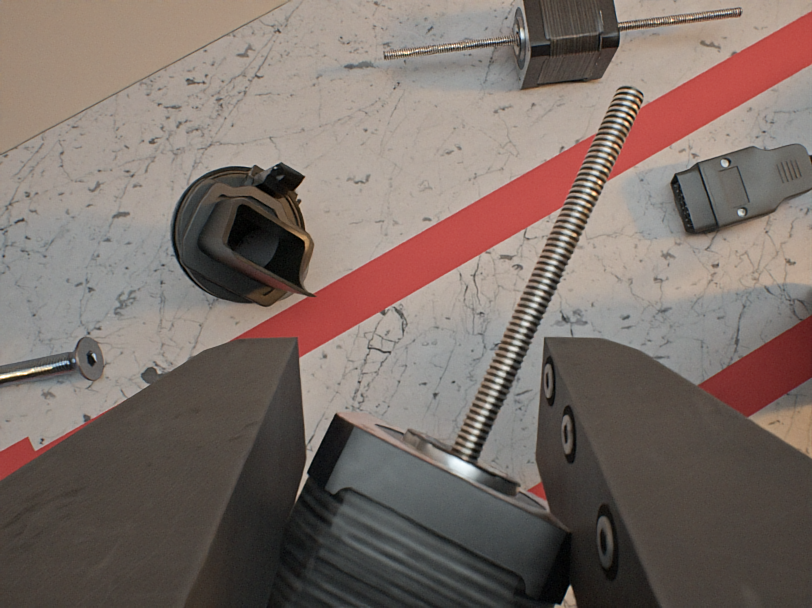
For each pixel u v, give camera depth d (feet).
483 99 1.258
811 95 1.246
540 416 0.384
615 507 0.236
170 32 1.203
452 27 1.283
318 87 1.268
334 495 0.318
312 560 0.310
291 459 0.355
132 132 1.261
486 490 0.309
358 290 1.202
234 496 0.247
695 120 1.242
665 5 1.281
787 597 0.195
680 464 0.258
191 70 1.279
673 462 0.259
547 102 1.254
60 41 1.089
